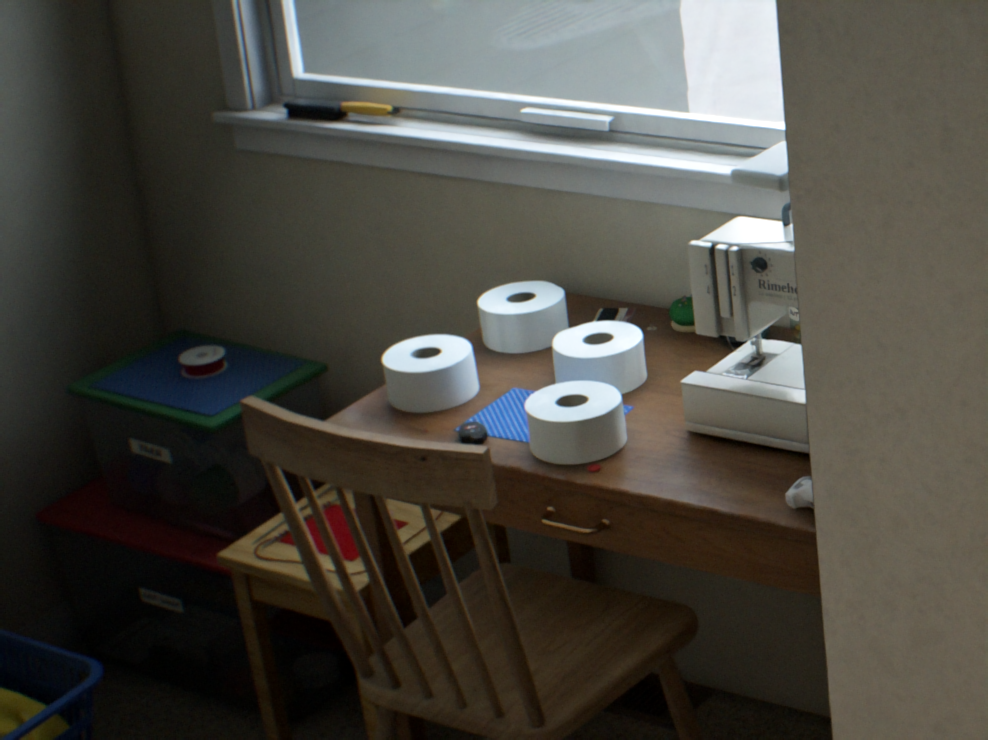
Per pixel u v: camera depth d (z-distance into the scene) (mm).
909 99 509
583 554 3954
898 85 509
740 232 3170
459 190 3841
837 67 515
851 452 555
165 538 3932
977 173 508
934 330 530
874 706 584
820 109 521
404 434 3296
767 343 3325
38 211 4016
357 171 3940
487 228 3843
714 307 3169
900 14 502
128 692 4058
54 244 4064
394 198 3921
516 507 3228
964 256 518
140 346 4306
